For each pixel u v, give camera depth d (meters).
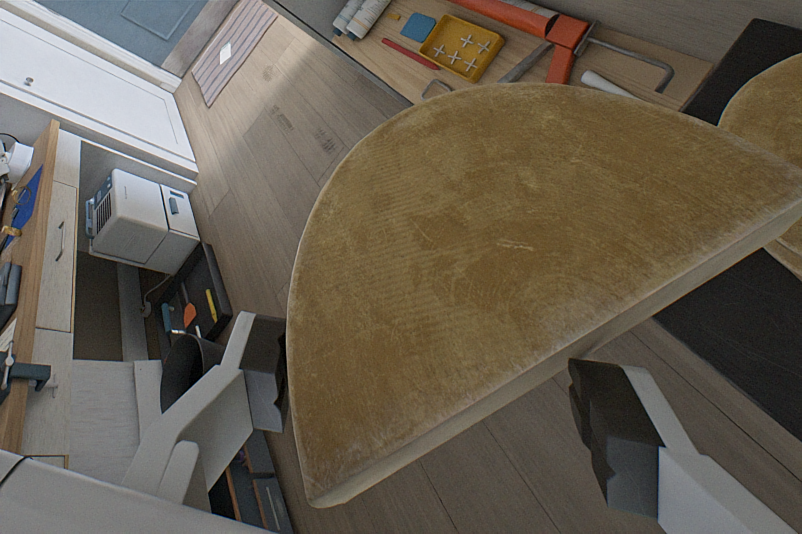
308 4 1.083
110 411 1.493
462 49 0.795
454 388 0.089
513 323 0.093
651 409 0.083
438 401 0.089
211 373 0.102
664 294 0.095
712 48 0.501
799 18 0.373
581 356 0.101
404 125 0.138
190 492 0.081
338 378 0.097
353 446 0.088
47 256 1.271
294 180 1.739
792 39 0.358
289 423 1.253
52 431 0.910
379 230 0.117
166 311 1.806
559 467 0.835
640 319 0.102
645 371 0.090
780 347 0.286
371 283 0.109
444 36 0.840
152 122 2.415
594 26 0.618
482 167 0.120
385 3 0.987
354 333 0.102
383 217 0.119
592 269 0.095
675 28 0.516
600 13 0.609
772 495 0.664
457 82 0.770
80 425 1.407
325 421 0.093
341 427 0.091
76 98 2.095
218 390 0.097
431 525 0.923
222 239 1.868
